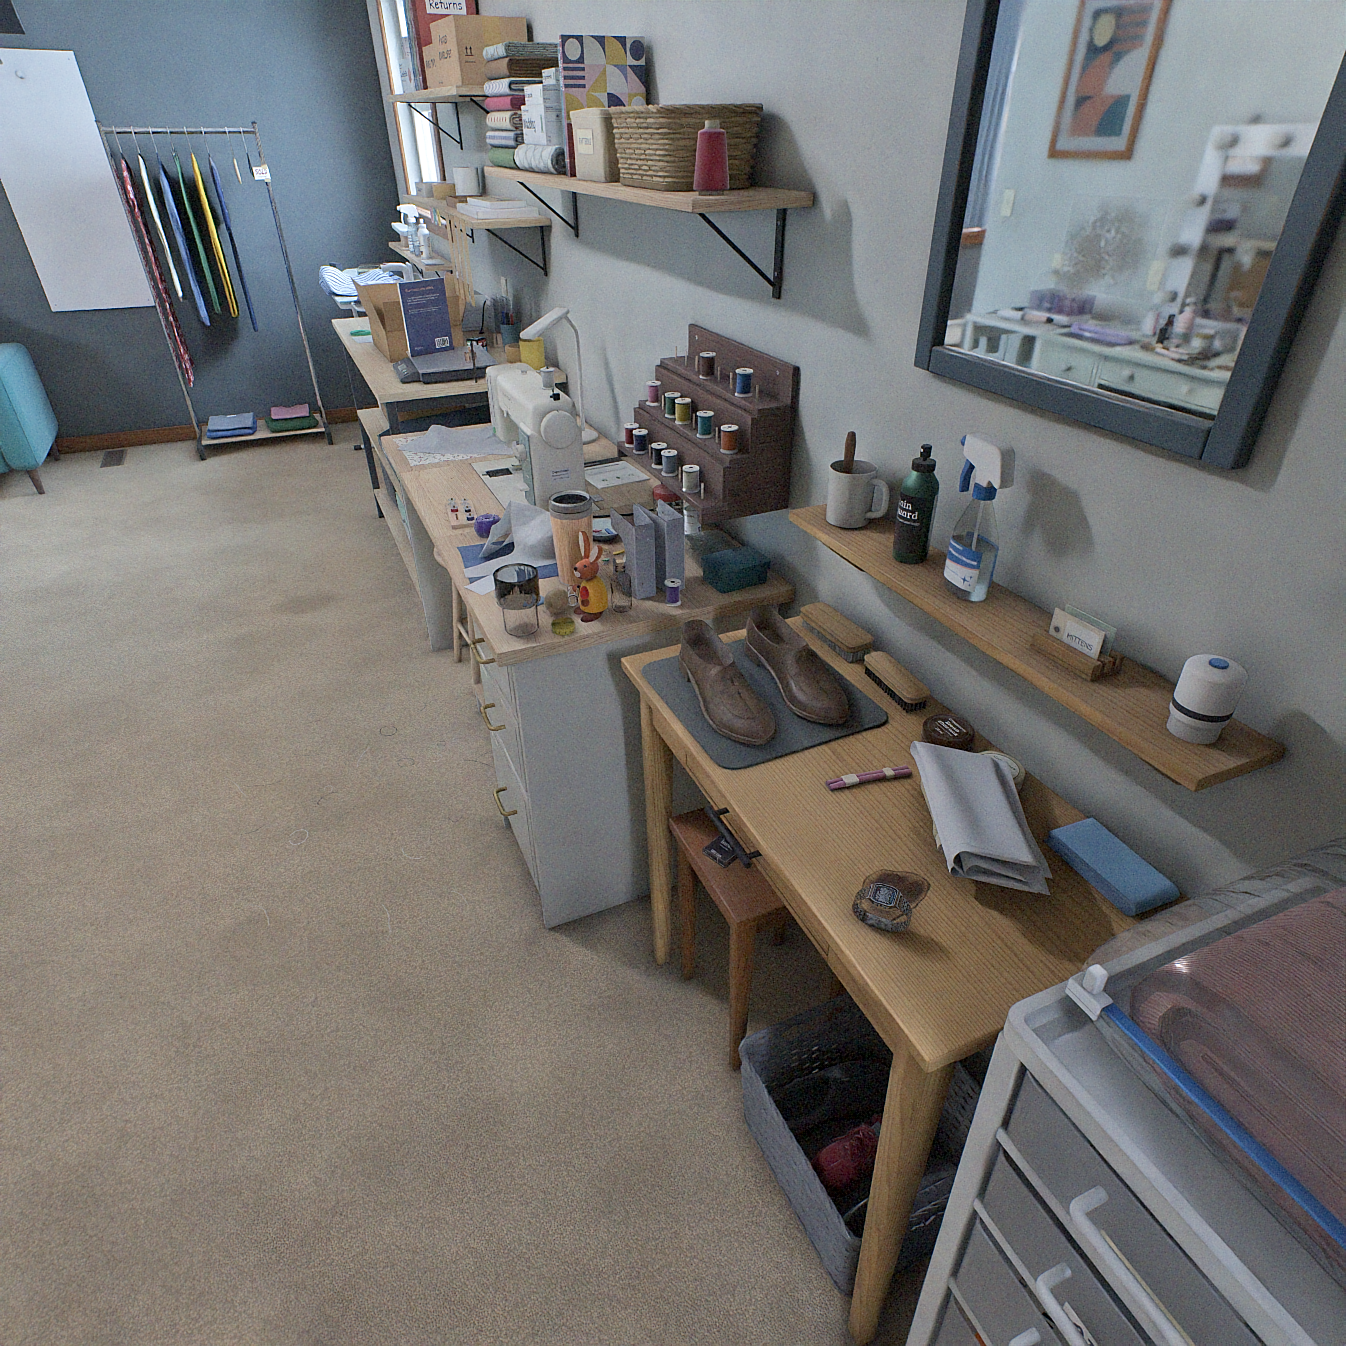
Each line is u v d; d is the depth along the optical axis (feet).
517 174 6.869
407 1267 4.564
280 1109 5.295
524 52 6.752
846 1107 5.107
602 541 6.375
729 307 5.697
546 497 6.674
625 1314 4.373
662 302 6.627
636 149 4.955
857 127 4.182
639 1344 4.269
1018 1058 2.427
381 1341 4.299
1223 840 3.230
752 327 5.485
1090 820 3.627
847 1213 4.581
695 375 5.806
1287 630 2.840
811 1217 4.484
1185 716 2.919
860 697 4.515
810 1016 5.073
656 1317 4.361
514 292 10.371
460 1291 4.469
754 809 3.810
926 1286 3.276
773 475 5.397
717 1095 5.323
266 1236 4.705
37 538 12.681
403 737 8.475
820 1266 4.542
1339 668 2.723
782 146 4.769
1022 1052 2.380
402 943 6.338
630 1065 5.497
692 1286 4.471
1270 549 2.830
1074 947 3.164
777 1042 5.064
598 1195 4.844
